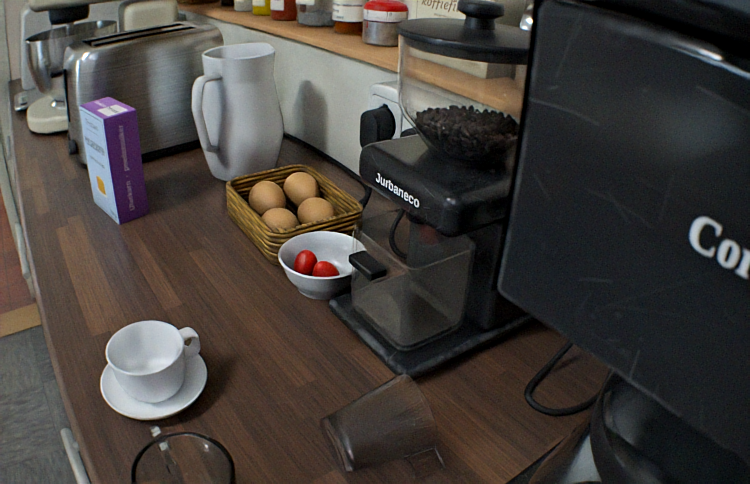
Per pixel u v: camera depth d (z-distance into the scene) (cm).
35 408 144.3
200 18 113.6
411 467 37.2
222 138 71.8
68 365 43.5
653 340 12.7
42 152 86.2
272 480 35.7
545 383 44.6
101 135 59.8
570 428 40.1
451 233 38.7
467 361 47.1
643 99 11.3
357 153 77.9
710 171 10.3
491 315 46.3
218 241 62.7
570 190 13.9
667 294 12.1
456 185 38.7
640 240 12.4
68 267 56.6
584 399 42.8
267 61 70.1
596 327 14.3
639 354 13.2
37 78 90.9
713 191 10.4
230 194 64.3
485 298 45.9
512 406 42.4
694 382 11.8
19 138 93.0
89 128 62.4
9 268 207.8
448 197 37.8
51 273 55.3
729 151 9.8
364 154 44.7
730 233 10.3
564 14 12.3
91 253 59.3
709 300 11.1
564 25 12.4
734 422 10.9
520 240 15.9
